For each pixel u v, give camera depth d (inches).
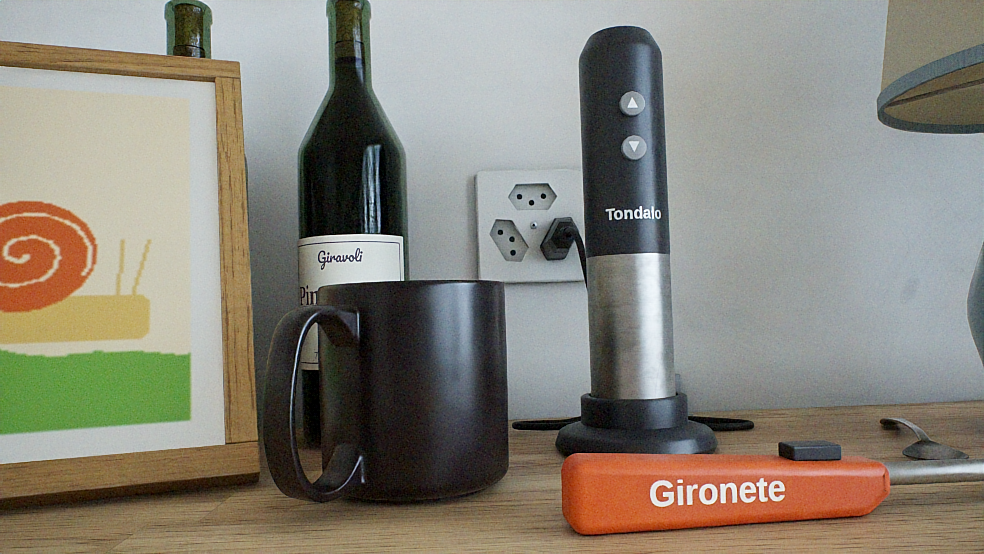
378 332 12.57
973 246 24.10
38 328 14.76
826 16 24.15
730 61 23.92
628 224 16.55
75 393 14.35
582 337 23.29
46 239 15.74
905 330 23.86
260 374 22.70
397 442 12.47
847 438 17.76
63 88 17.78
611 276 16.66
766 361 23.57
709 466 10.85
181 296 16.01
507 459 13.88
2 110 16.99
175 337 15.51
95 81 18.16
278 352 11.71
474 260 23.20
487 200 22.91
